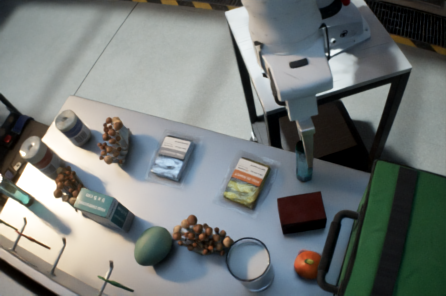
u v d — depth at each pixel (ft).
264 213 2.223
